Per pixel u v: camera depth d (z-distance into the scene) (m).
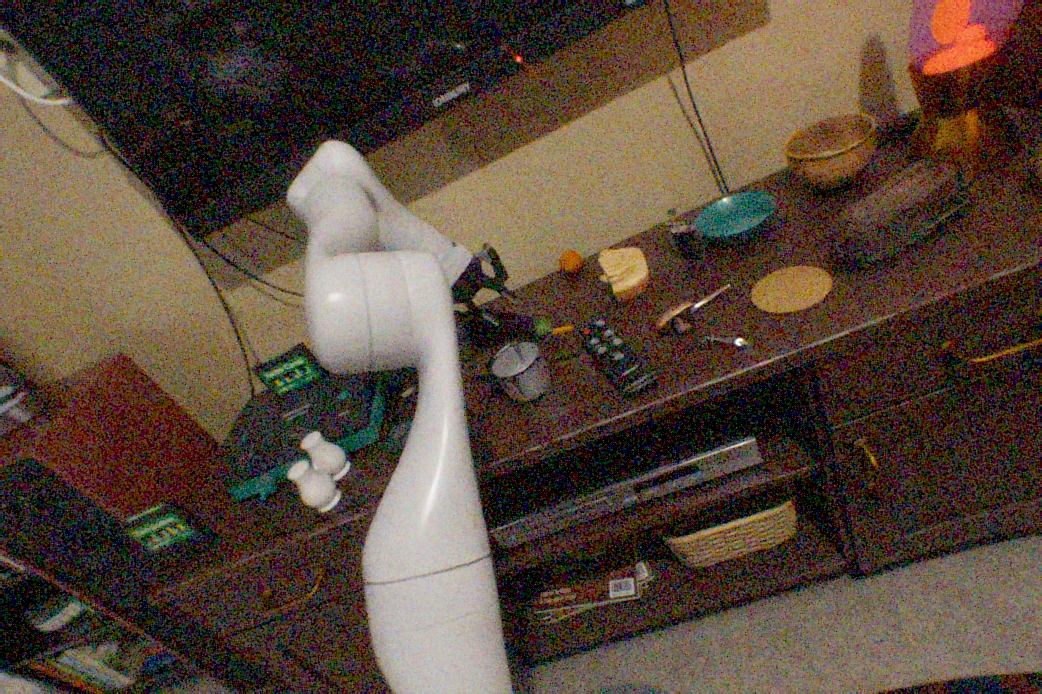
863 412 0.766
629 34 0.964
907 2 0.959
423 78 0.870
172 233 1.120
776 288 0.795
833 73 1.011
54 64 0.844
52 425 0.947
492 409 0.879
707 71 1.001
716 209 0.982
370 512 0.830
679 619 1.111
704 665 1.033
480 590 0.408
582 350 0.889
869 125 0.865
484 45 0.849
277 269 1.171
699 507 0.905
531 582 1.214
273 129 0.901
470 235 1.146
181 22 0.817
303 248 1.148
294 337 1.261
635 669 1.079
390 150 1.051
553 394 0.841
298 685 1.084
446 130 1.036
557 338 0.943
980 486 0.868
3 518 1.027
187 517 0.903
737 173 1.102
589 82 1.002
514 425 0.828
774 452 0.908
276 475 0.964
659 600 1.068
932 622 0.935
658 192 1.115
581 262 1.058
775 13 0.956
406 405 0.994
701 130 1.055
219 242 1.135
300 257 1.159
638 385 0.754
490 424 0.854
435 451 0.422
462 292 0.858
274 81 0.863
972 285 0.663
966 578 0.960
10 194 1.069
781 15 0.958
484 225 1.136
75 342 1.245
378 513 0.426
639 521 0.921
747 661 1.008
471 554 0.410
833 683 0.931
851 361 0.718
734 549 1.043
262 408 1.057
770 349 0.723
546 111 1.025
